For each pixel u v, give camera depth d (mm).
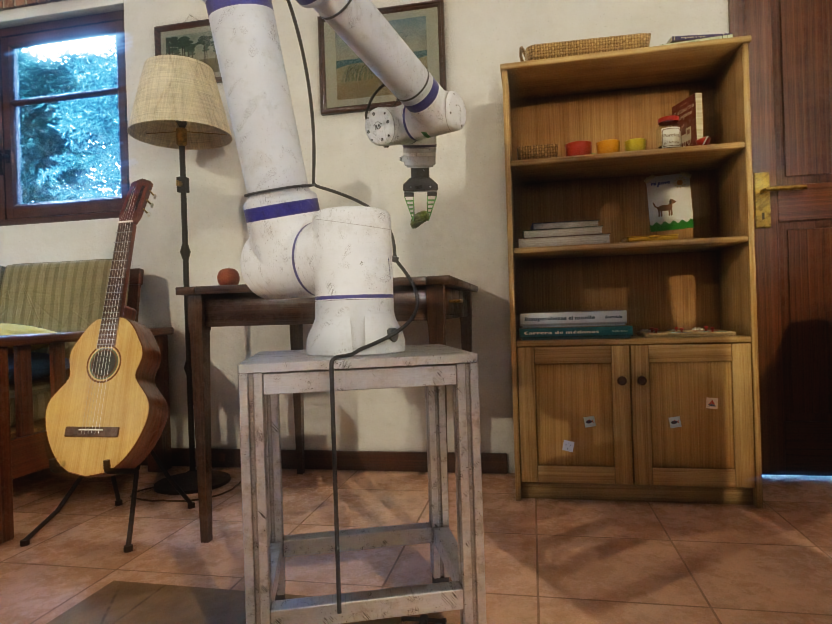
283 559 1277
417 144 1650
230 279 1691
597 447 1869
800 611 1181
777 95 2076
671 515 1736
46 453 1868
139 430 1676
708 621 1155
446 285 1566
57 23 2679
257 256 1214
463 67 2261
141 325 1835
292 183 1186
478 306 2256
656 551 1488
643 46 1852
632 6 2136
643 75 1997
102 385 1727
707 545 1515
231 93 1150
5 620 1248
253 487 975
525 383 1907
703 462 1807
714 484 1796
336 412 2373
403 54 1300
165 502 2015
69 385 1763
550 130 2170
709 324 2067
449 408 2281
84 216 2658
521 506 1858
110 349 1766
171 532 1730
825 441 2044
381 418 2336
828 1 2042
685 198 2079
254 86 1135
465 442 1027
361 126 2344
